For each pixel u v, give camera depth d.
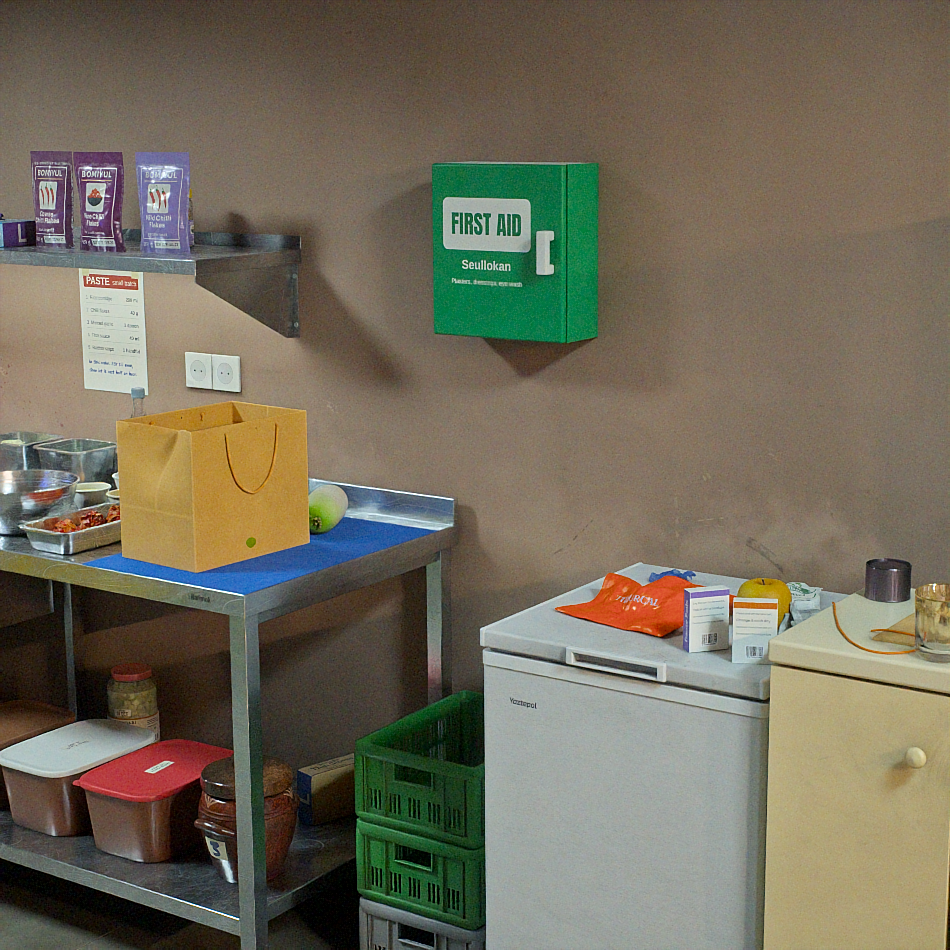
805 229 3.419
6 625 4.529
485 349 3.878
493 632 3.198
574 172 3.573
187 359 4.362
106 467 4.380
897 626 2.906
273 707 4.406
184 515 3.558
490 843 3.286
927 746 2.739
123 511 3.672
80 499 4.122
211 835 3.709
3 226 4.229
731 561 3.627
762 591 3.163
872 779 2.800
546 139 3.706
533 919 3.259
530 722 3.190
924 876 2.778
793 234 3.435
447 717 3.940
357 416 4.107
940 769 2.734
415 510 4.009
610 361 3.708
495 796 3.262
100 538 3.776
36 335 4.660
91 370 4.564
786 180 3.425
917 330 3.328
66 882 4.240
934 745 2.733
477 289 3.696
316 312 4.124
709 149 3.504
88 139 4.439
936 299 3.298
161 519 3.603
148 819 3.814
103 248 4.089
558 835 3.196
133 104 4.336
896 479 3.400
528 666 3.169
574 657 3.106
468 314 3.719
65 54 4.436
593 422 3.755
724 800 2.992
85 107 4.427
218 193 4.231
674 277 3.593
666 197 3.574
